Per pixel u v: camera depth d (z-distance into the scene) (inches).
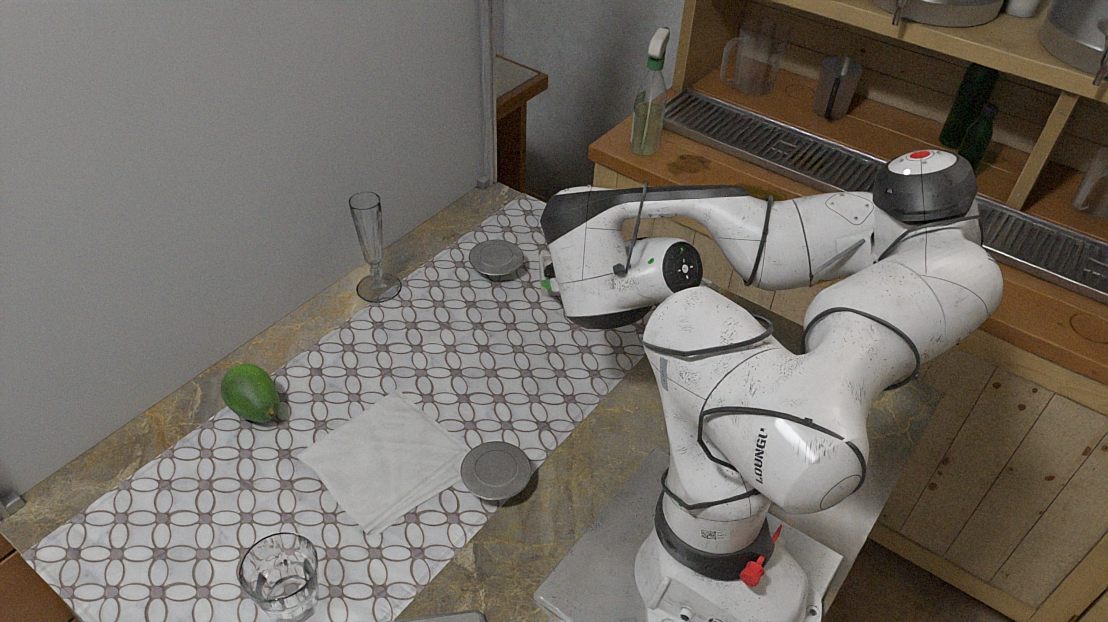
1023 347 55.73
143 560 39.96
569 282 41.34
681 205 40.12
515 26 99.59
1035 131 70.05
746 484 32.68
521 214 61.12
